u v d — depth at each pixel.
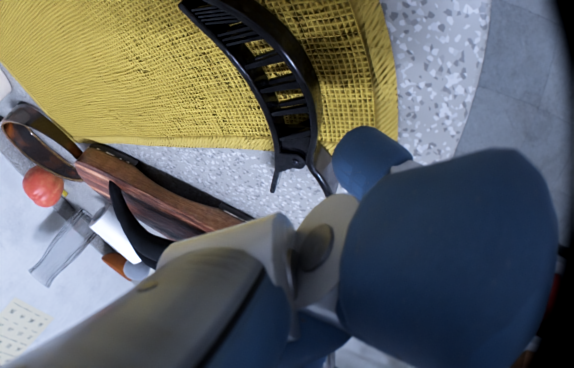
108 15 0.158
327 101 0.101
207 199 0.248
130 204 0.317
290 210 0.174
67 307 0.960
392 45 0.064
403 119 0.076
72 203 0.797
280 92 0.117
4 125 0.436
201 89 0.154
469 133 0.482
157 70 0.168
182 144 0.208
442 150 0.065
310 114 0.095
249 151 0.164
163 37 0.144
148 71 0.174
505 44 0.229
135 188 0.267
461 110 0.051
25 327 0.860
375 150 0.057
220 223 0.220
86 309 1.026
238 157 0.176
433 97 0.060
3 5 0.226
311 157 0.110
